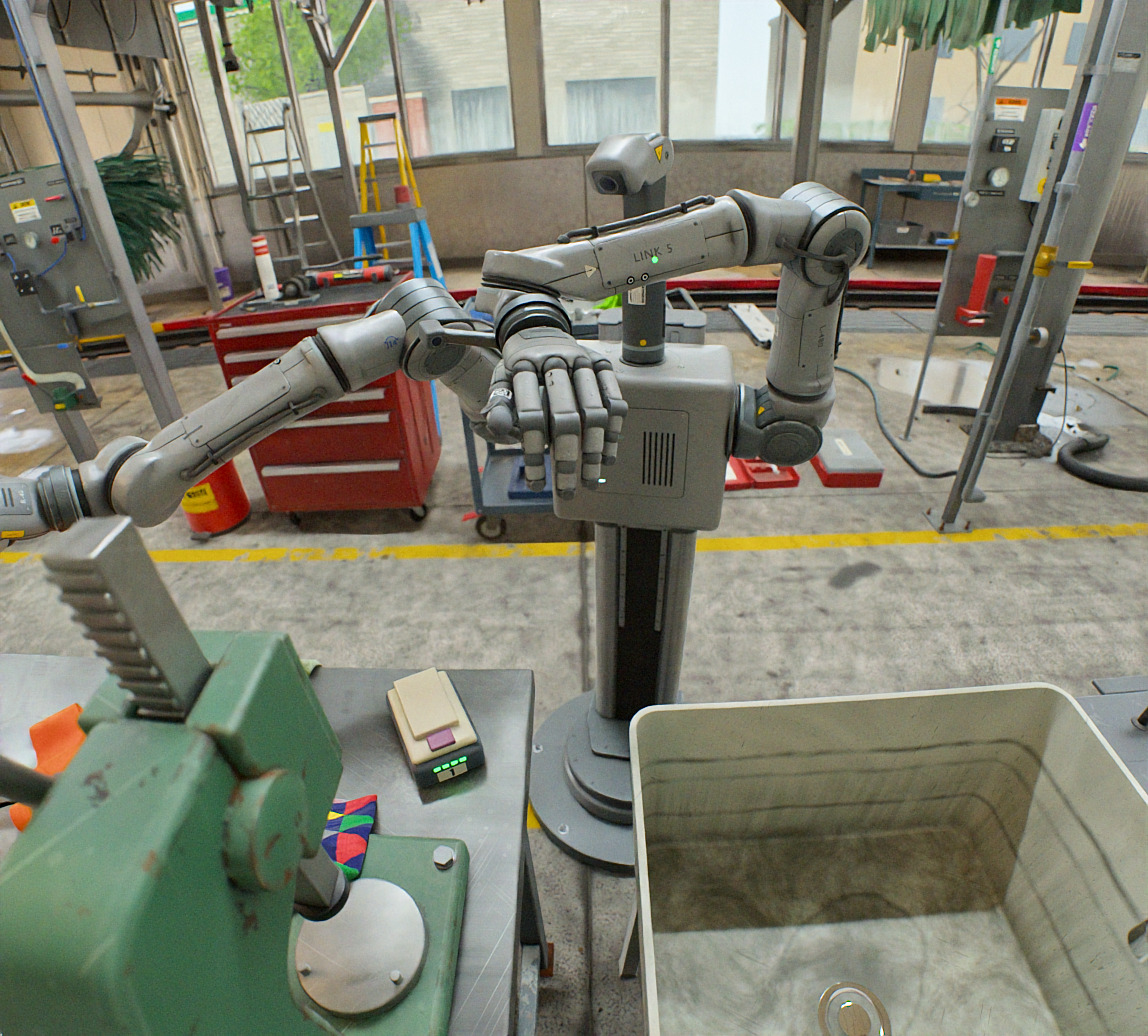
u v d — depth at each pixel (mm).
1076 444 2649
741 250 553
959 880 746
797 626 1924
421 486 2453
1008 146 2117
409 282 620
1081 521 2244
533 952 1036
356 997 385
